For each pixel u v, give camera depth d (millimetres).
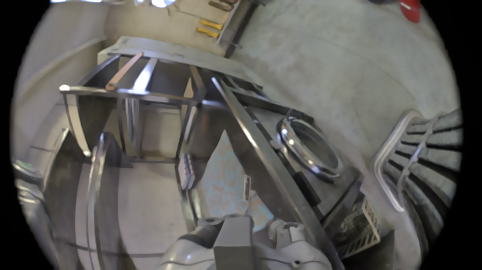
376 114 614
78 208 312
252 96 676
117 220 424
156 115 1183
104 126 766
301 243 59
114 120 880
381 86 558
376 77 583
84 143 581
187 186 727
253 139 330
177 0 1340
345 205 318
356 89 742
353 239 580
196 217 649
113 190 470
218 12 1739
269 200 264
